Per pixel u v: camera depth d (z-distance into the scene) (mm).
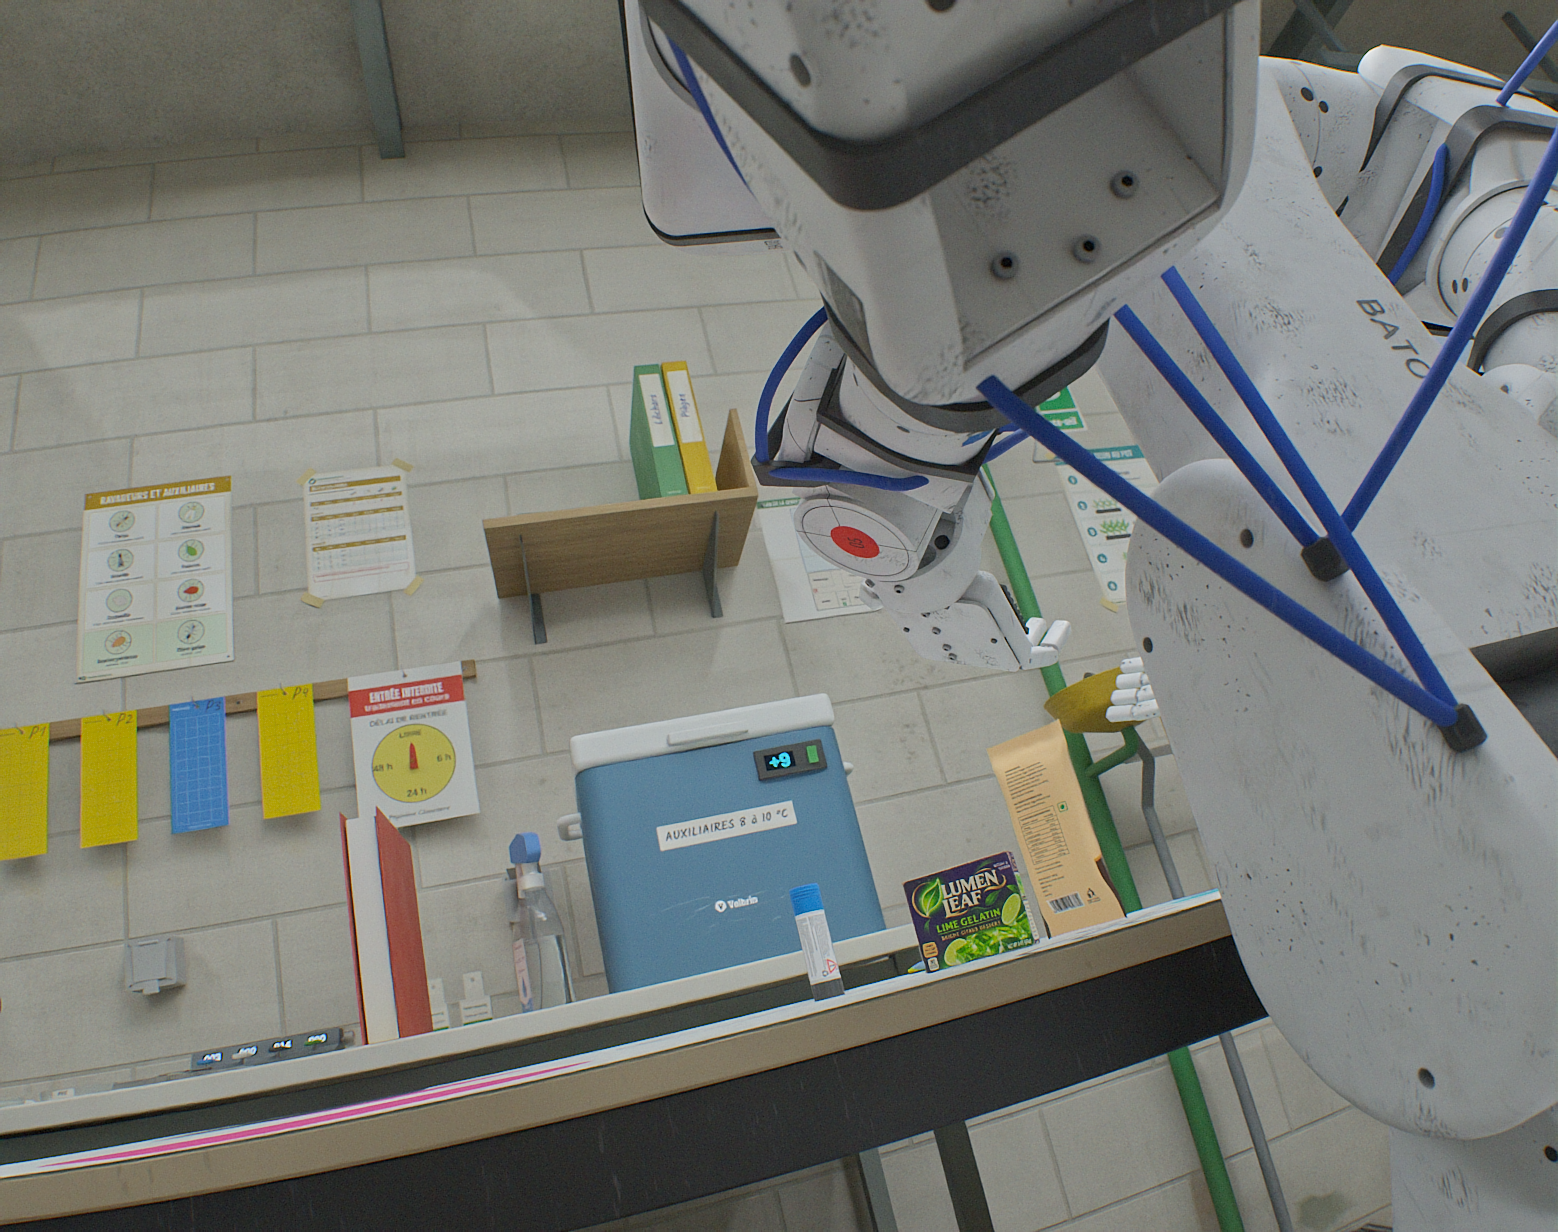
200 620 1843
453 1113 381
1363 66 562
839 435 476
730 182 381
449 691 1845
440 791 1766
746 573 2104
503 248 2351
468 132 2492
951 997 436
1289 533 336
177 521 1915
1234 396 416
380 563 1962
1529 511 374
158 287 2135
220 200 2266
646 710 1940
